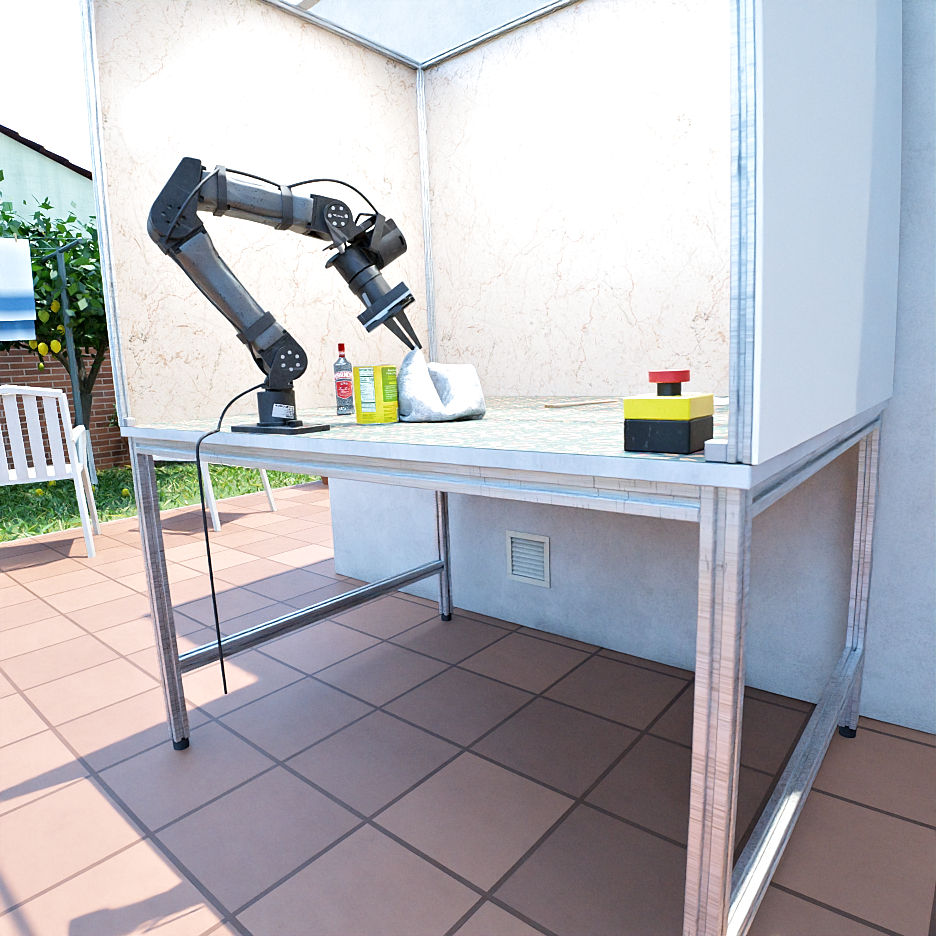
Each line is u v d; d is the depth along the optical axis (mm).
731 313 508
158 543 1388
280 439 952
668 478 565
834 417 766
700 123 1438
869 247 915
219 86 1455
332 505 2696
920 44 1195
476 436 822
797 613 1531
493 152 1819
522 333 1851
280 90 1580
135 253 1345
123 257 1326
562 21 1615
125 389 1334
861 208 842
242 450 1047
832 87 661
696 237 1487
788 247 544
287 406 1013
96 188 1265
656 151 1515
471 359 1990
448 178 1939
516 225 1807
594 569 1896
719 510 557
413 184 1965
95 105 1240
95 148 1245
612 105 1567
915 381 1301
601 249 1650
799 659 1542
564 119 1658
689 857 617
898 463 1344
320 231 1007
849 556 1436
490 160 1830
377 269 1061
